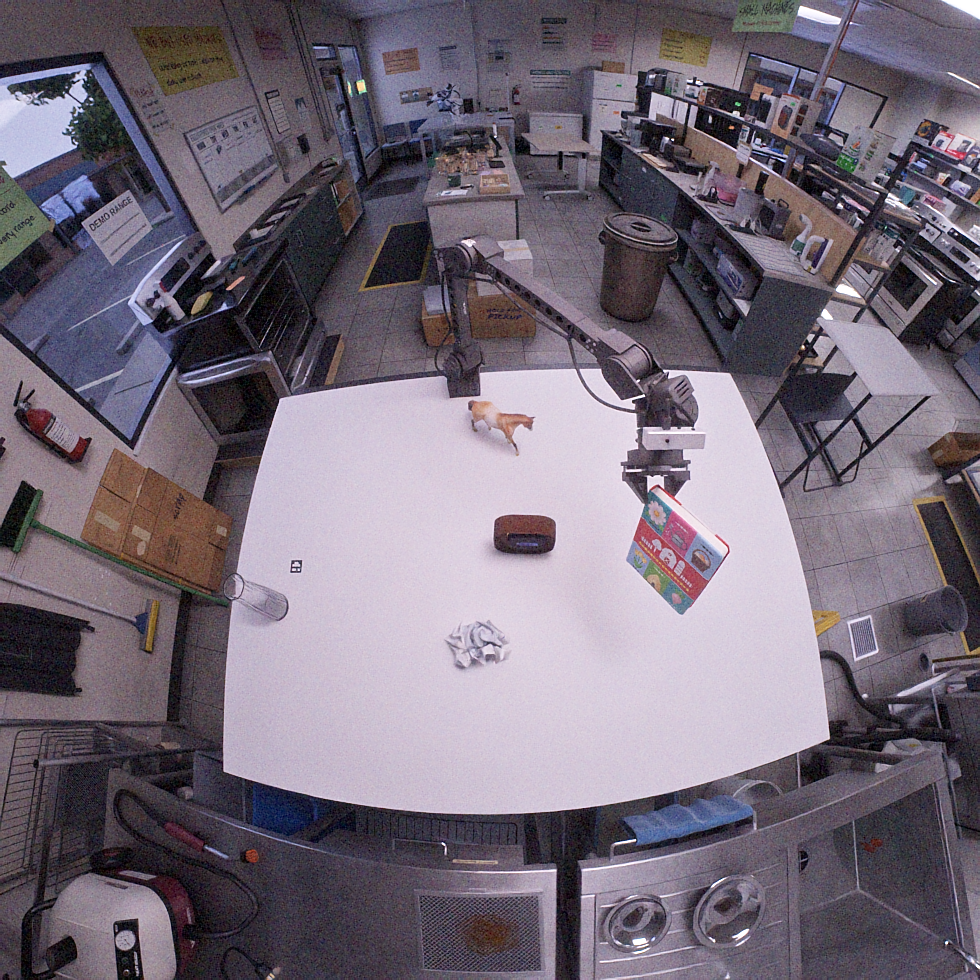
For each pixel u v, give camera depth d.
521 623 0.879
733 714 0.704
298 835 0.712
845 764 0.946
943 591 1.218
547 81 4.143
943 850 0.369
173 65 1.042
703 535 0.520
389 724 0.782
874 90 2.789
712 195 2.023
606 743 0.723
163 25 0.876
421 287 3.012
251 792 0.978
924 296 2.041
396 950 0.480
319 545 1.008
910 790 0.467
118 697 1.162
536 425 1.132
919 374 1.086
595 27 3.205
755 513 0.943
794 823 0.519
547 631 0.865
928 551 1.538
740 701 0.716
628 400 1.155
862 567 1.595
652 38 3.212
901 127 2.929
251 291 1.554
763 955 0.375
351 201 3.665
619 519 0.978
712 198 2.028
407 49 3.604
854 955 0.352
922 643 1.289
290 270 1.989
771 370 2.272
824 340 2.537
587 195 3.993
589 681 0.799
